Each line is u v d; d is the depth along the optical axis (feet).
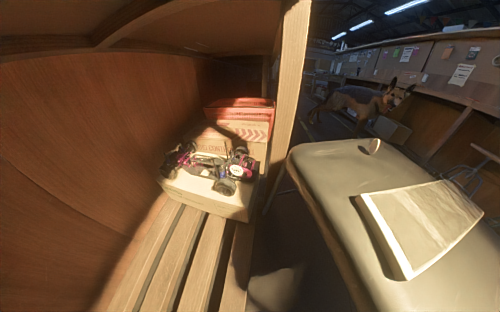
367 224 0.272
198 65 2.282
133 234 1.131
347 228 0.284
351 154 0.563
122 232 0.980
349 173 0.448
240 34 1.271
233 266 0.972
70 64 0.364
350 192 0.373
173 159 1.503
